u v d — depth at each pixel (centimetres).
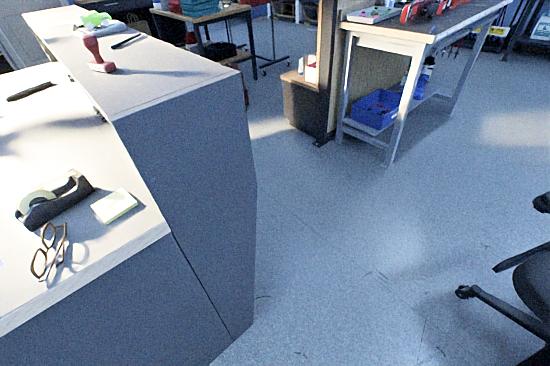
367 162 198.2
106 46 73.1
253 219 78.7
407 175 184.8
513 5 329.0
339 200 172.3
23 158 77.7
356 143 216.7
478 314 116.5
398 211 162.1
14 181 69.8
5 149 82.3
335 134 228.5
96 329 58.5
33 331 48.4
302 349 111.4
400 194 172.2
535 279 77.9
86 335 57.4
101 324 58.7
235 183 65.7
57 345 53.5
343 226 156.9
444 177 180.8
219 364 109.5
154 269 61.4
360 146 213.4
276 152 215.4
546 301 74.3
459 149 201.7
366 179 184.8
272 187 185.7
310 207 169.7
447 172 184.1
